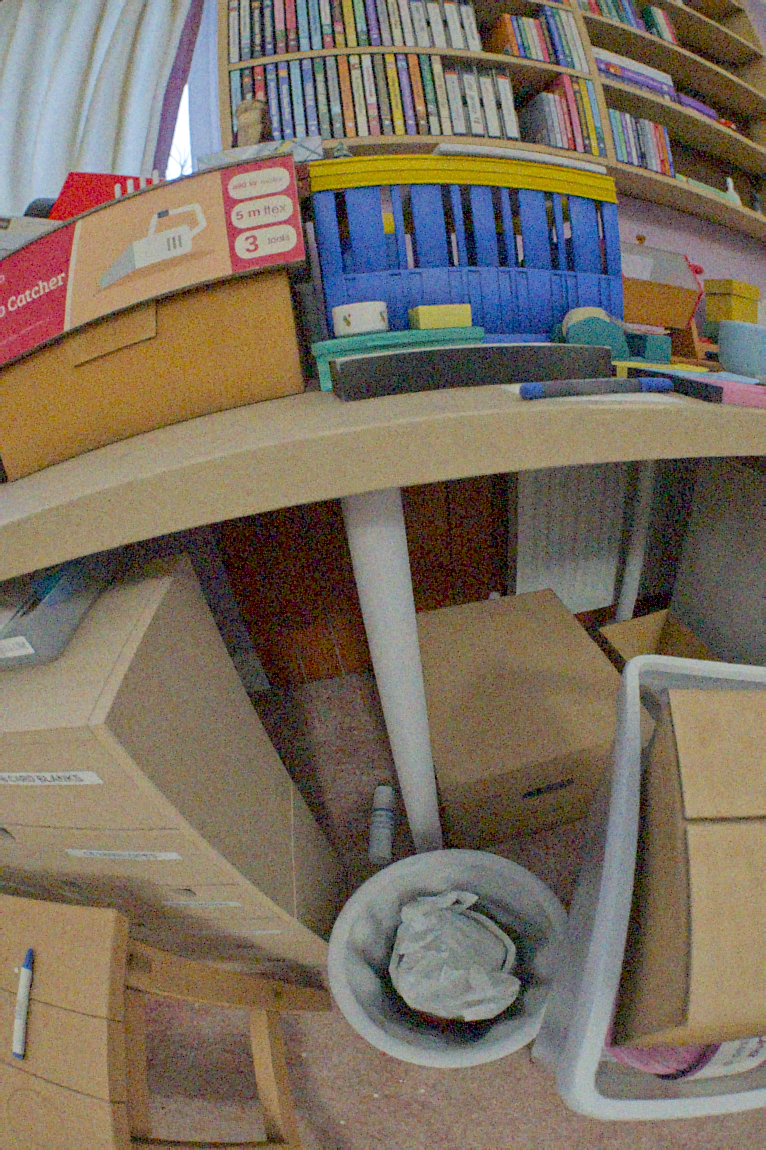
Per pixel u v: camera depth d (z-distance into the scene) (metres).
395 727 0.384
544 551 0.908
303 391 0.385
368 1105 0.307
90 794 0.197
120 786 0.196
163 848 0.238
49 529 0.180
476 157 0.287
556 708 0.620
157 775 0.204
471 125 0.417
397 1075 0.352
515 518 0.872
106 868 0.252
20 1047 0.081
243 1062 0.355
